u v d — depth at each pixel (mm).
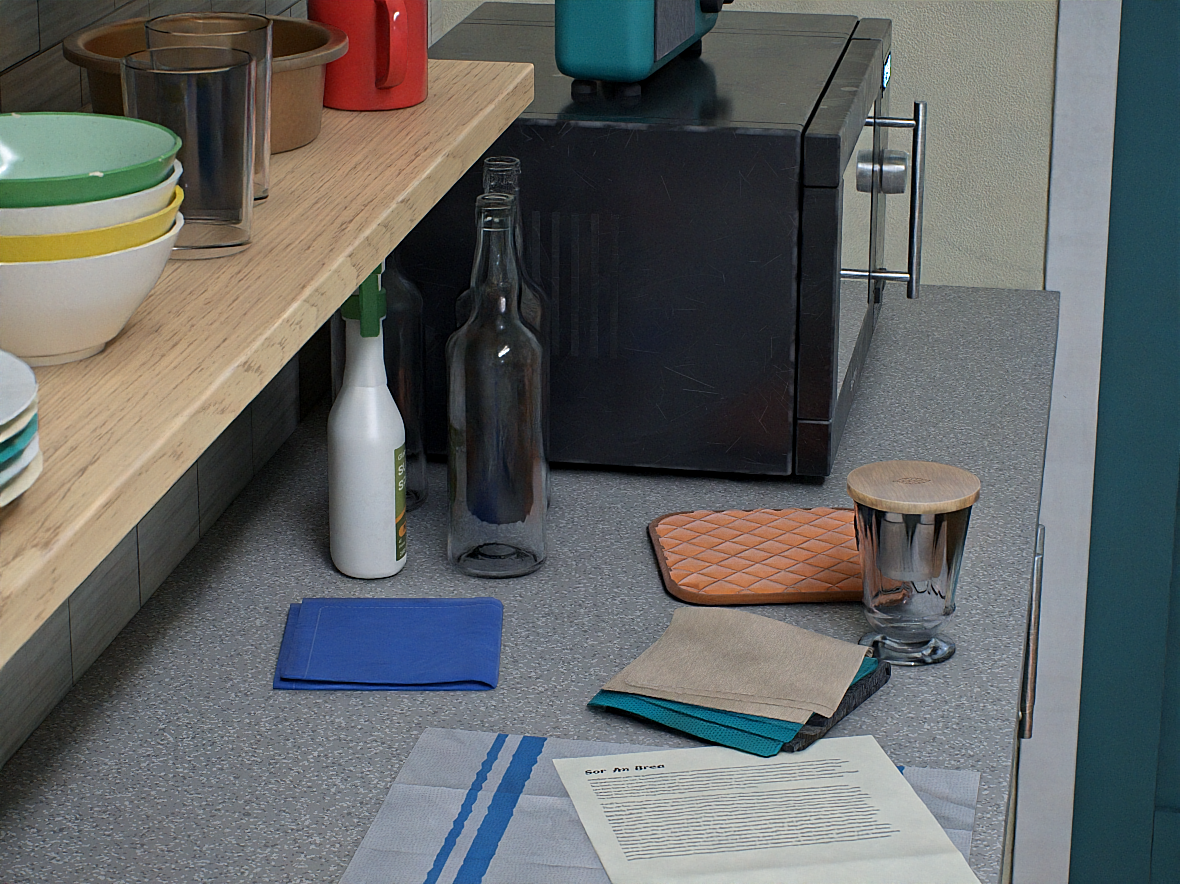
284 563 2310
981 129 3043
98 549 1274
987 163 3053
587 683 2091
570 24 2483
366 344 2245
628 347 2460
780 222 2406
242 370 1474
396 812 1891
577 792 1917
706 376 2457
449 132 1953
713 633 2112
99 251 1417
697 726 1999
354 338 2246
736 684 2028
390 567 2276
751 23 2819
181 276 1615
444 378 2496
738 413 2462
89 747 1983
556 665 2121
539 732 2011
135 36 1972
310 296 1594
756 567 2276
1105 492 3354
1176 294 3272
